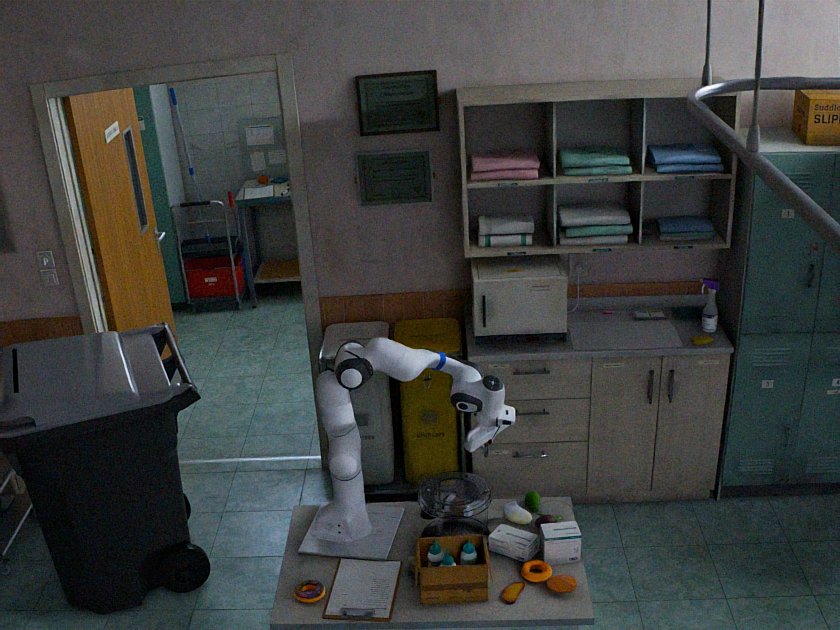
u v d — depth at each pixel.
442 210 4.636
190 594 4.709
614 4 4.014
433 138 4.451
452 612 3.217
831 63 4.002
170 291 7.611
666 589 4.323
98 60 4.419
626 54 4.125
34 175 4.767
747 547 4.492
